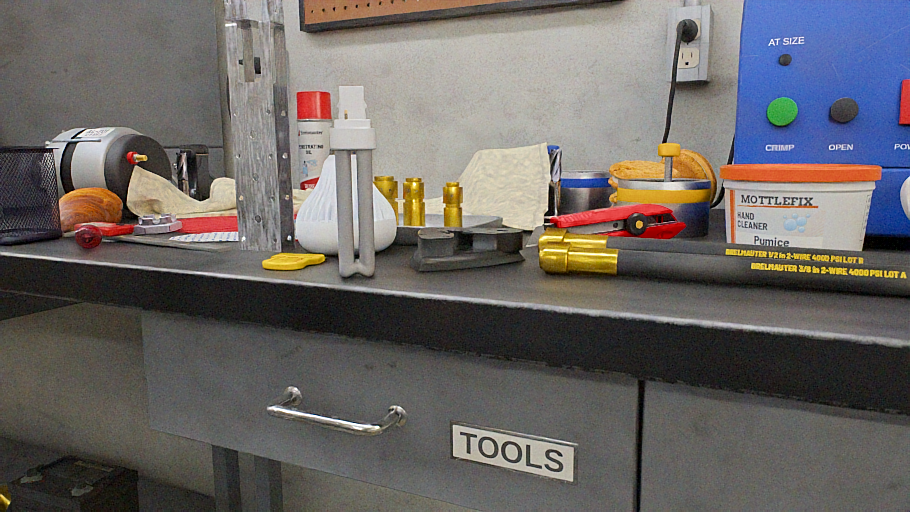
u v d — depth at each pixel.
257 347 0.569
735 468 0.409
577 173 0.978
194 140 1.328
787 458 0.395
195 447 1.646
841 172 0.483
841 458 0.382
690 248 0.507
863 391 0.342
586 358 0.405
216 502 1.502
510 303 0.423
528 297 0.434
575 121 1.117
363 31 1.270
